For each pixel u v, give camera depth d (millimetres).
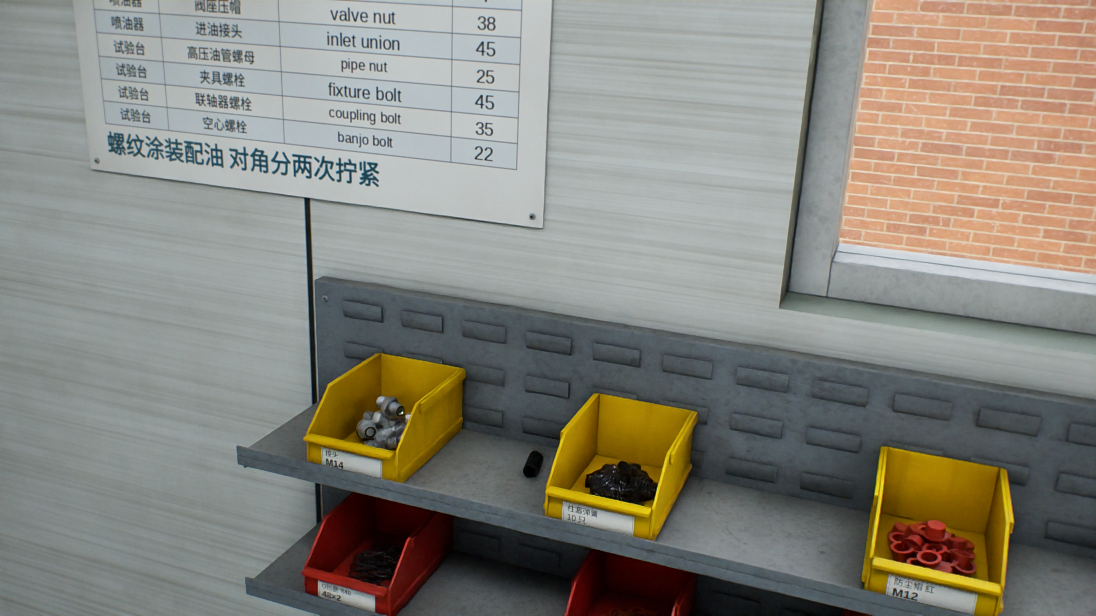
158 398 1315
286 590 1080
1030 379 920
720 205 975
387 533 1205
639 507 901
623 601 1094
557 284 1062
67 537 1460
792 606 1049
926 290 988
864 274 1005
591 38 972
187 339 1268
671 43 946
